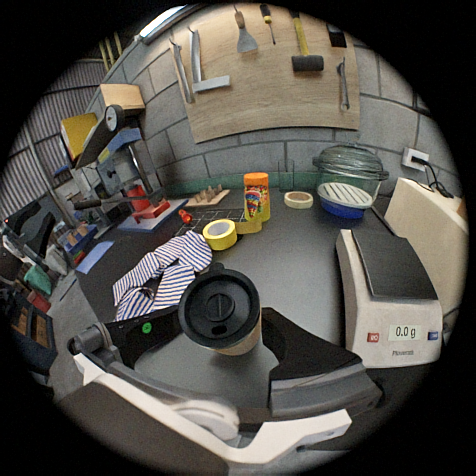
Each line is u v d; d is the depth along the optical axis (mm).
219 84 318
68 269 2081
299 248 280
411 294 84
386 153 274
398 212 273
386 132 227
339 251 220
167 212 557
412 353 50
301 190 511
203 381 130
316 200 427
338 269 215
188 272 270
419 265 100
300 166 488
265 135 456
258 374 129
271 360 139
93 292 290
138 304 217
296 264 250
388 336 81
